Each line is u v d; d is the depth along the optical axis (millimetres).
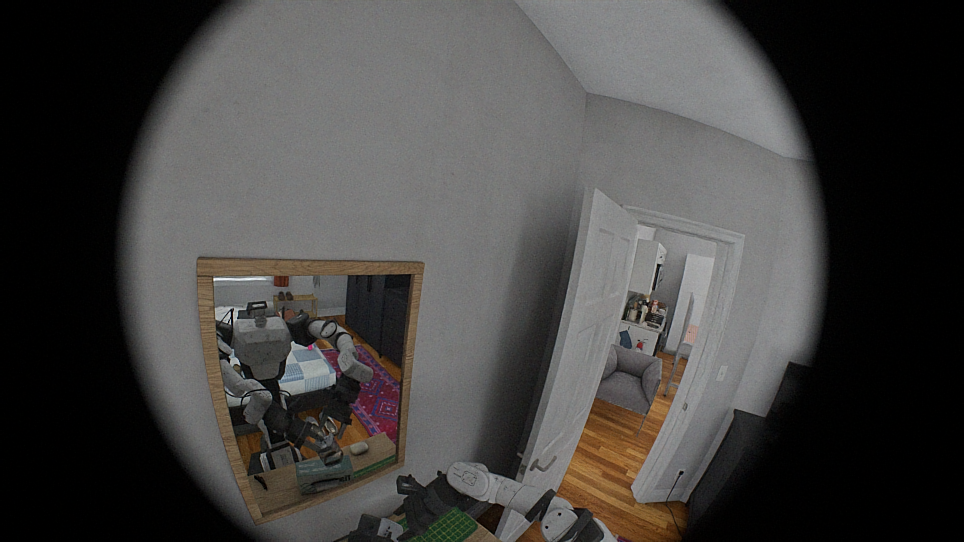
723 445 1298
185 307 350
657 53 878
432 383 877
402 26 548
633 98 1300
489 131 853
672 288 5329
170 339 329
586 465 1988
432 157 710
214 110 331
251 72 357
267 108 399
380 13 499
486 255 961
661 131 1332
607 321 1279
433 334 839
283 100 417
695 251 5007
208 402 384
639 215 1387
